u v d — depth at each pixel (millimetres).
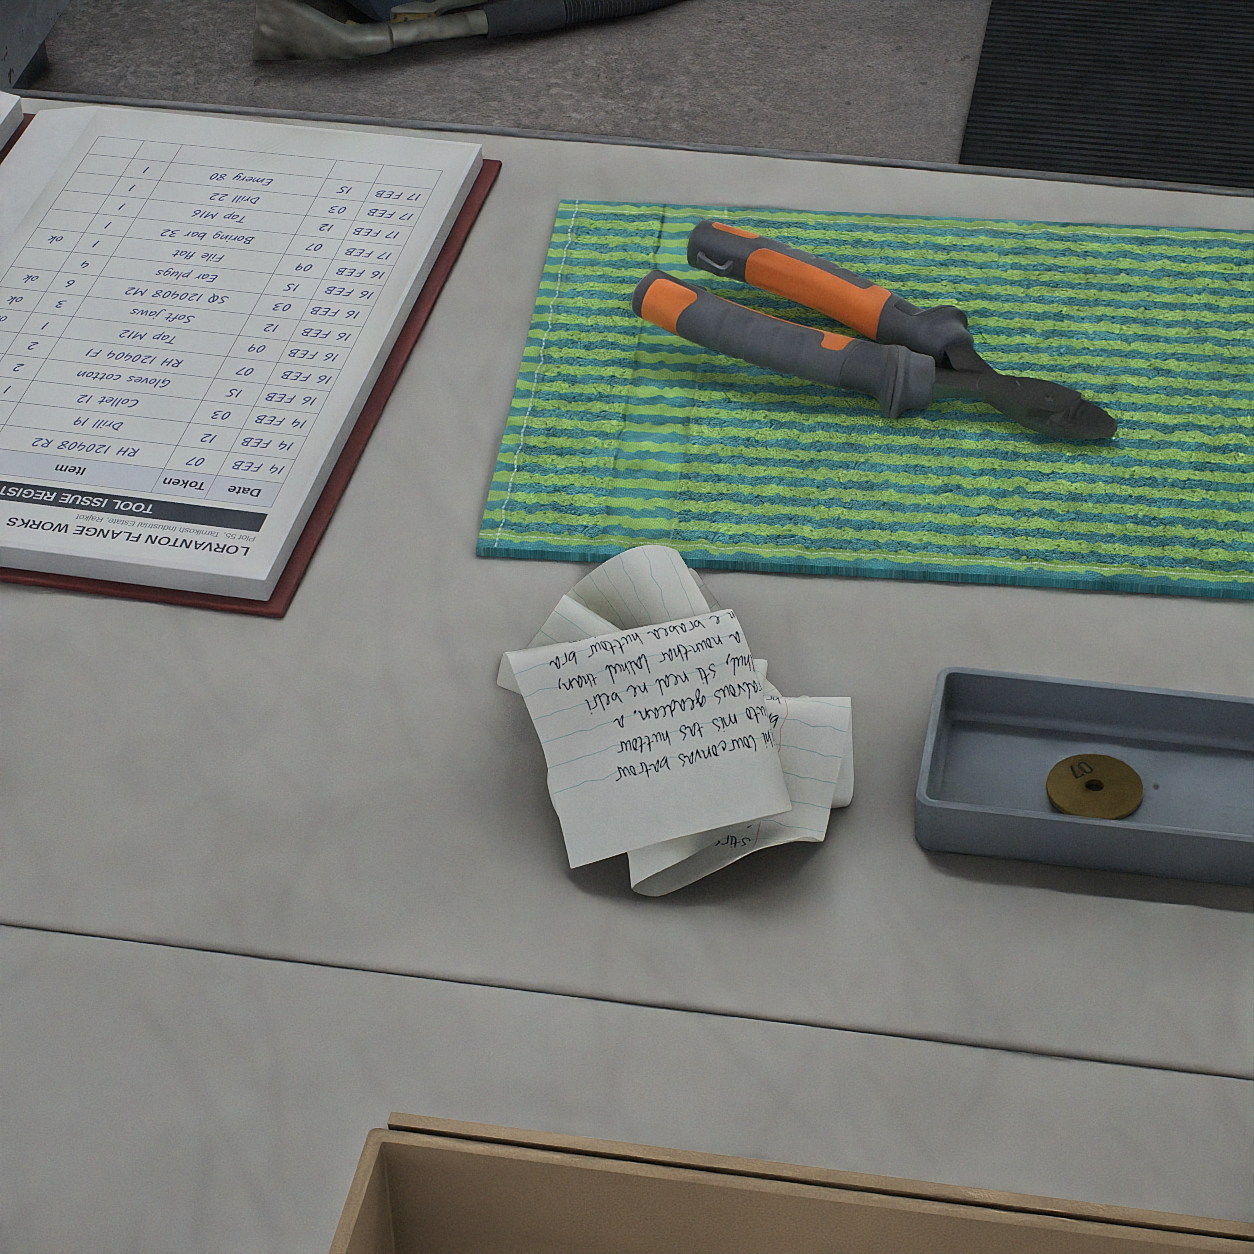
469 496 1184
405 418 1223
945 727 1073
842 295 1237
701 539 1154
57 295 1270
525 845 1039
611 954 1000
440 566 1152
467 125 1389
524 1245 801
